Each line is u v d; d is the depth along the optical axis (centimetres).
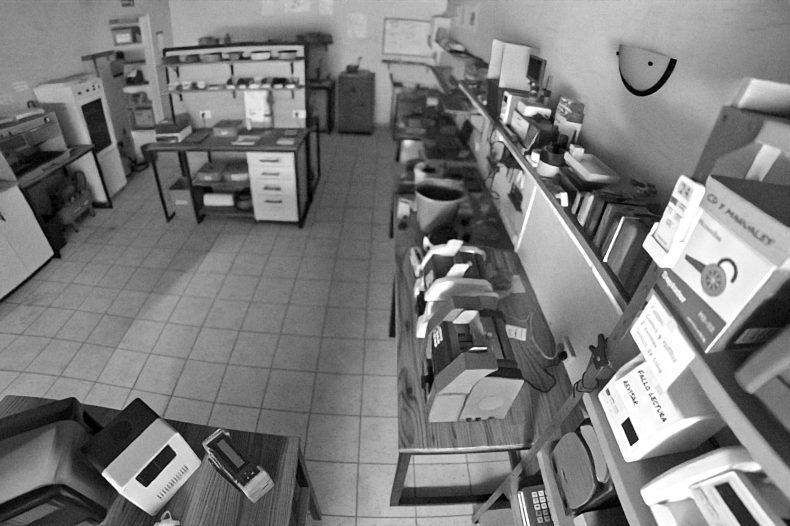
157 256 308.1
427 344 142.0
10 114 245.7
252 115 347.8
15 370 193.2
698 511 54.9
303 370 230.4
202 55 294.6
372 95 557.8
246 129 349.1
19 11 272.7
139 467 72.1
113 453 73.5
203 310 262.7
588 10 138.3
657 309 62.3
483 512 145.3
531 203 203.2
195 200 342.3
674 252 56.5
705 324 51.6
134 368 211.0
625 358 111.4
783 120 42.0
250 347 240.5
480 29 324.9
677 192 54.9
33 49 287.3
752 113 43.3
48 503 62.2
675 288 59.9
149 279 282.5
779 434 39.0
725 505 46.7
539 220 192.1
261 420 197.5
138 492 72.1
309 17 531.8
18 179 242.5
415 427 127.0
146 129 592.3
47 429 71.2
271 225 363.7
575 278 151.3
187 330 244.8
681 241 56.2
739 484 46.7
